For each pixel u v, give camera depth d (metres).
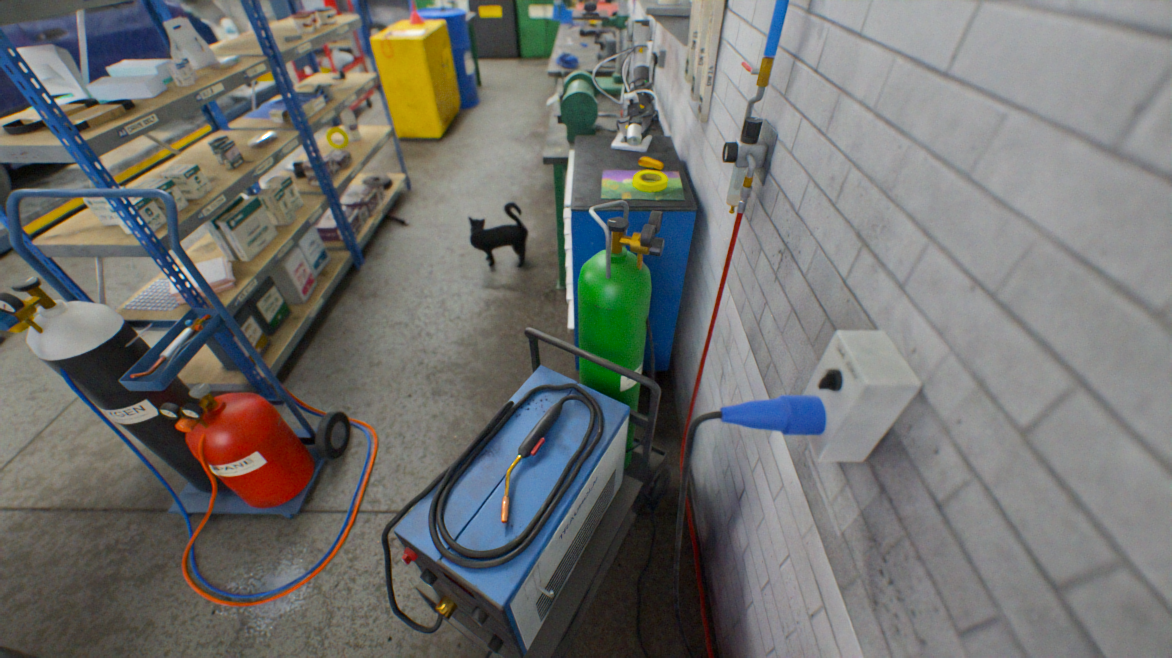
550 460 1.088
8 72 1.181
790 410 0.650
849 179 0.712
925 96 0.551
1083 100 0.374
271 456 1.585
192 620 1.483
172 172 1.727
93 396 1.340
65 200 3.391
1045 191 0.405
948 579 0.512
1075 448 0.379
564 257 2.646
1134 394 0.338
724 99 1.380
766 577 1.038
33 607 1.512
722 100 1.401
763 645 1.054
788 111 0.933
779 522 0.968
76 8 1.314
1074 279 0.380
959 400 0.498
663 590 1.545
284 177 2.384
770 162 1.023
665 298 1.784
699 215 1.692
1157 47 0.325
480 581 0.892
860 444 0.639
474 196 3.691
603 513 1.364
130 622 1.479
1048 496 0.401
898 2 0.600
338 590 1.548
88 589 1.552
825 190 0.784
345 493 1.806
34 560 1.622
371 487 1.825
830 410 0.635
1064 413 0.388
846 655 0.715
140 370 1.243
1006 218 0.443
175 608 1.509
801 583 0.867
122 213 1.544
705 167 1.606
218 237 2.021
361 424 2.049
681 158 2.032
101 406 1.376
